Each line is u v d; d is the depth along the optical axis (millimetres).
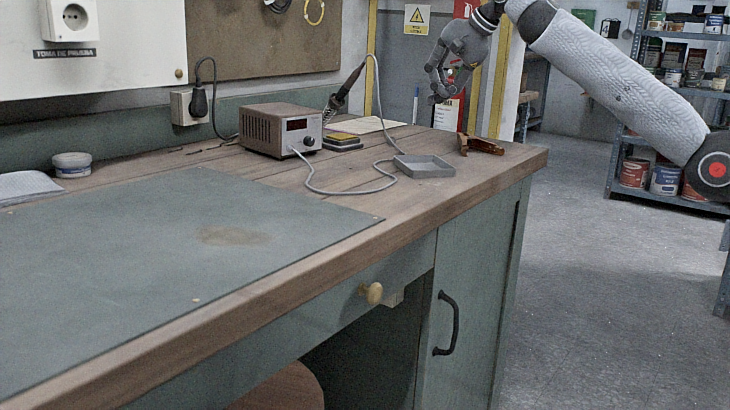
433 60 1248
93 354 507
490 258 1336
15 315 561
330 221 849
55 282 629
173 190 949
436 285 1092
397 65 3151
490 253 1328
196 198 917
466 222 1145
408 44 3081
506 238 1400
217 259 705
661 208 3951
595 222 3610
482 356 1453
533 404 1885
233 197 931
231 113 1356
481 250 1274
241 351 668
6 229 760
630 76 996
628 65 1008
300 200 933
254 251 734
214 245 745
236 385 674
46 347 513
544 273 2854
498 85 2744
